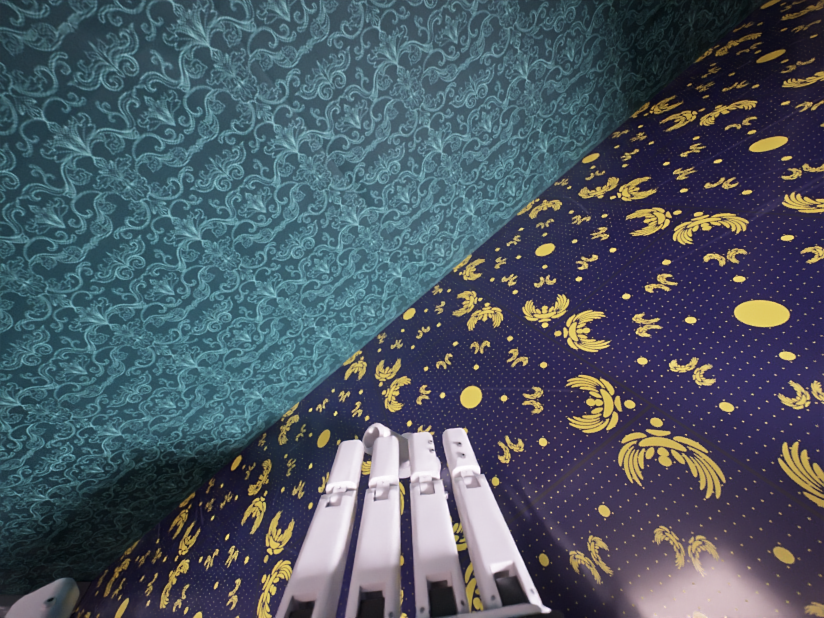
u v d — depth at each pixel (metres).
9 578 0.343
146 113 0.204
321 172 0.265
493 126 0.306
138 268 0.246
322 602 0.071
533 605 0.061
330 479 0.118
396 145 0.279
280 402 0.373
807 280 0.147
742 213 0.192
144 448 0.330
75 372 0.265
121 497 0.350
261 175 0.248
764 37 0.311
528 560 0.140
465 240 0.363
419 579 0.075
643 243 0.225
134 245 0.238
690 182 0.237
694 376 0.149
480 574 0.076
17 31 0.167
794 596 0.093
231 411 0.351
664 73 0.356
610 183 0.300
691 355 0.156
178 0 0.185
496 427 0.196
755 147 0.221
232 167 0.238
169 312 0.272
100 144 0.202
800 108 0.220
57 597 0.080
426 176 0.304
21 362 0.245
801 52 0.261
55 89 0.183
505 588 0.072
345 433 0.285
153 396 0.305
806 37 0.270
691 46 0.352
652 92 0.363
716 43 0.364
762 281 0.159
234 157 0.235
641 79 0.348
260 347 0.325
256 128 0.232
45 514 0.321
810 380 0.123
